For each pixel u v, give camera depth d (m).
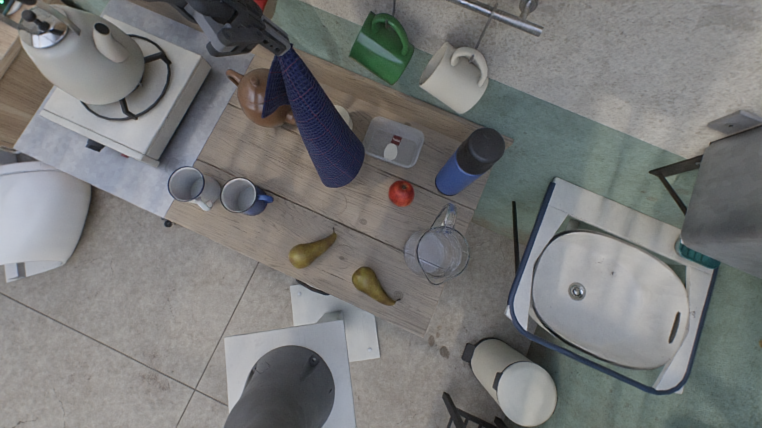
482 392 1.478
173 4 0.223
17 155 1.638
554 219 0.737
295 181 0.746
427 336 1.515
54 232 1.355
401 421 1.456
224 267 1.558
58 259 1.429
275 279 1.551
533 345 1.485
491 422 1.458
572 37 0.394
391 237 0.728
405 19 0.486
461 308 1.536
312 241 0.725
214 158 0.754
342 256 0.720
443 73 0.445
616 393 0.972
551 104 0.526
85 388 1.467
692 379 0.790
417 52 0.546
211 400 1.463
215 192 0.717
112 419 1.448
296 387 0.613
